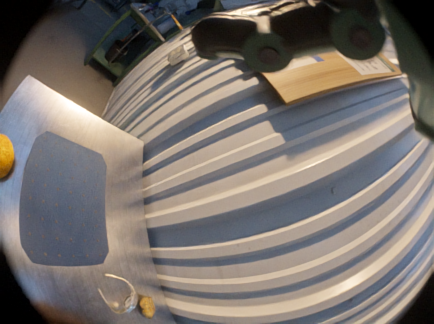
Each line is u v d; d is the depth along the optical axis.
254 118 0.287
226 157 0.283
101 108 0.973
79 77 0.653
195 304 0.208
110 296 0.112
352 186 0.172
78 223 0.136
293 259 0.181
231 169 0.278
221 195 0.260
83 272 0.097
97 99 0.921
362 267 0.109
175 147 0.351
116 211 0.235
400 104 0.118
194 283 0.224
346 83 0.186
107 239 0.182
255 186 0.231
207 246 0.244
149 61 0.855
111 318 0.074
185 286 0.228
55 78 0.362
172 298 0.232
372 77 0.151
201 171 0.297
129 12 0.469
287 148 0.245
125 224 0.244
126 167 0.308
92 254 0.134
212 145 0.314
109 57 0.852
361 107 0.184
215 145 0.310
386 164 0.140
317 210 0.192
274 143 0.251
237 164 0.272
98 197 0.200
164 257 0.270
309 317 0.112
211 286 0.210
